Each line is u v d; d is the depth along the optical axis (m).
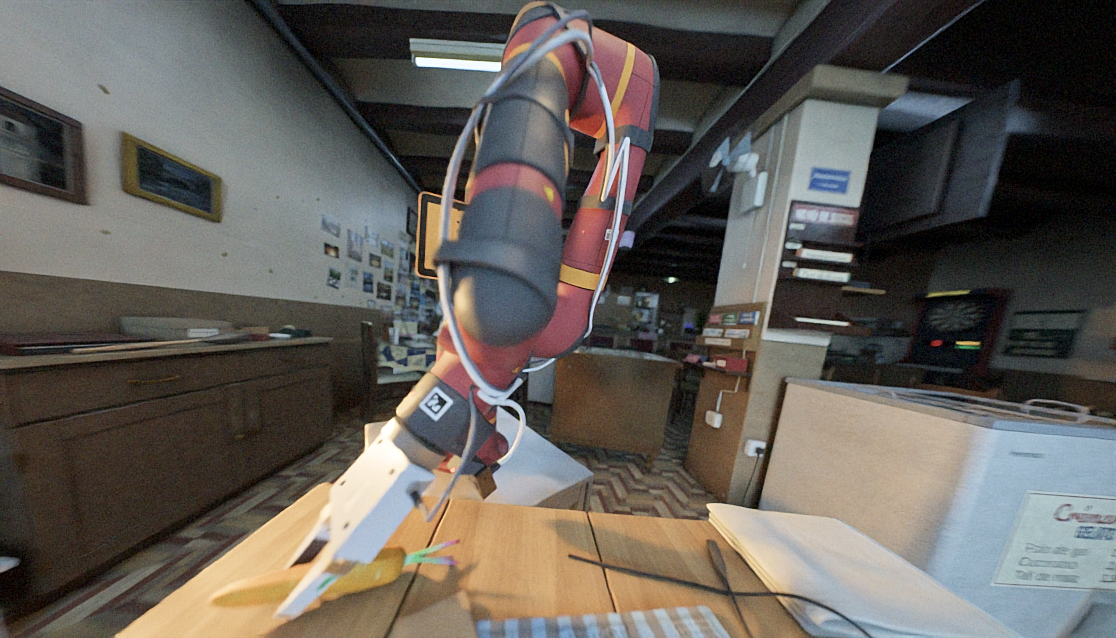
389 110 1.962
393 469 0.199
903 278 3.556
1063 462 0.644
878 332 3.605
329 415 1.550
